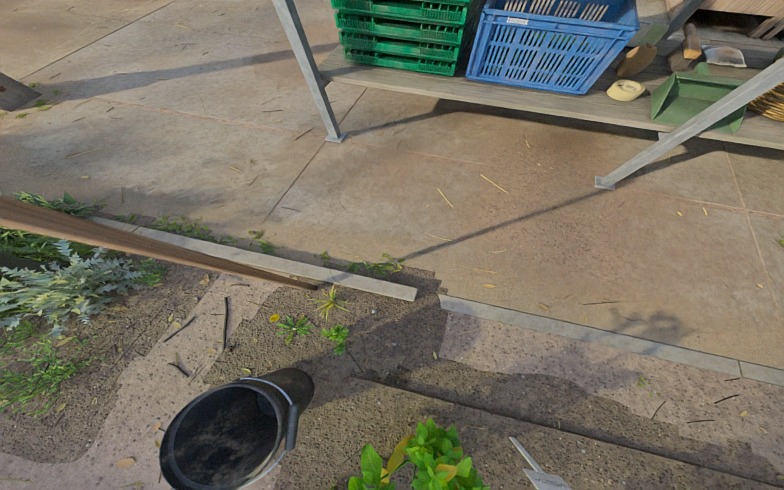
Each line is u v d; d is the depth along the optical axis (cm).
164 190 79.2
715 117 53.5
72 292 57.4
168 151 87.2
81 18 131.8
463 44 65.1
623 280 67.2
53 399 50.7
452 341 59.2
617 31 51.0
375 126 95.2
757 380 57.5
